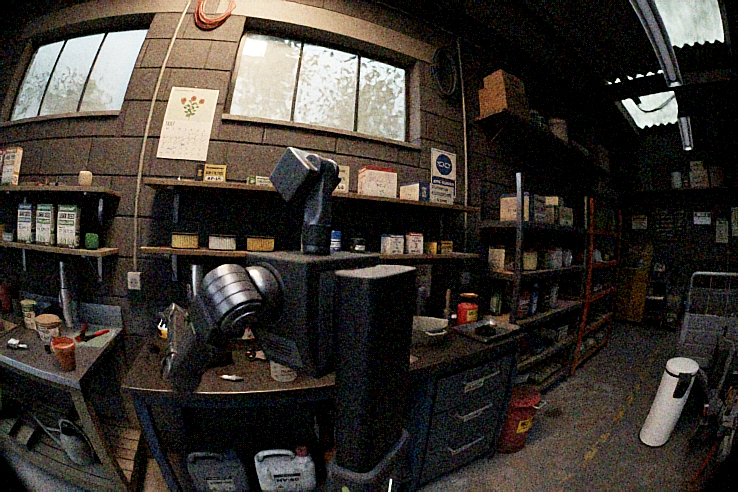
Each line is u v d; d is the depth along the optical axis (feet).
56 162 2.933
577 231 6.998
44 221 2.415
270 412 4.717
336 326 1.669
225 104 4.769
